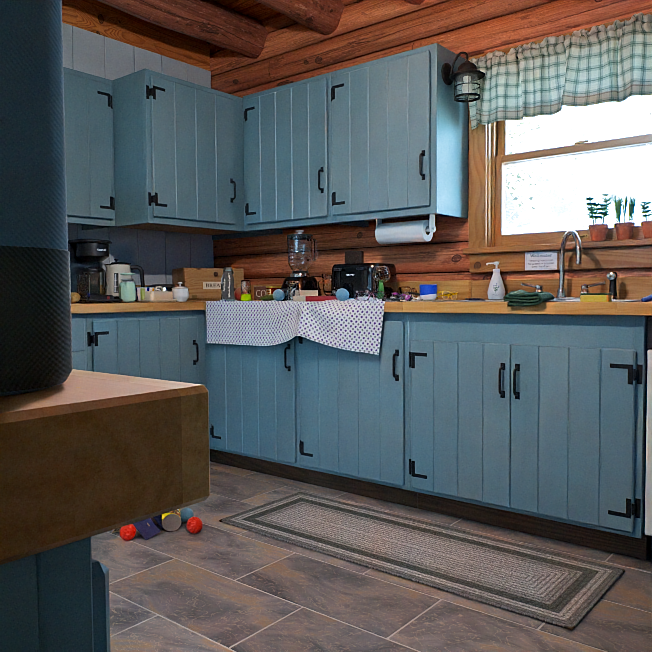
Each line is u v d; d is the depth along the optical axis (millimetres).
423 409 2815
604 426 2352
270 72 4141
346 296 3078
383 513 2870
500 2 3185
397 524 2738
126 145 3491
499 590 2123
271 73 4139
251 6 3986
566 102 2868
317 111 3483
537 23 3074
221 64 4422
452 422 2731
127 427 223
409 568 2297
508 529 2690
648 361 2274
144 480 229
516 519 2670
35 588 210
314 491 3230
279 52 4117
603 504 2365
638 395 2296
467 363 2677
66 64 3675
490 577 2222
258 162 3767
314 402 3195
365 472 3021
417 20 3472
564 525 2548
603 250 2909
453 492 2741
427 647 1797
